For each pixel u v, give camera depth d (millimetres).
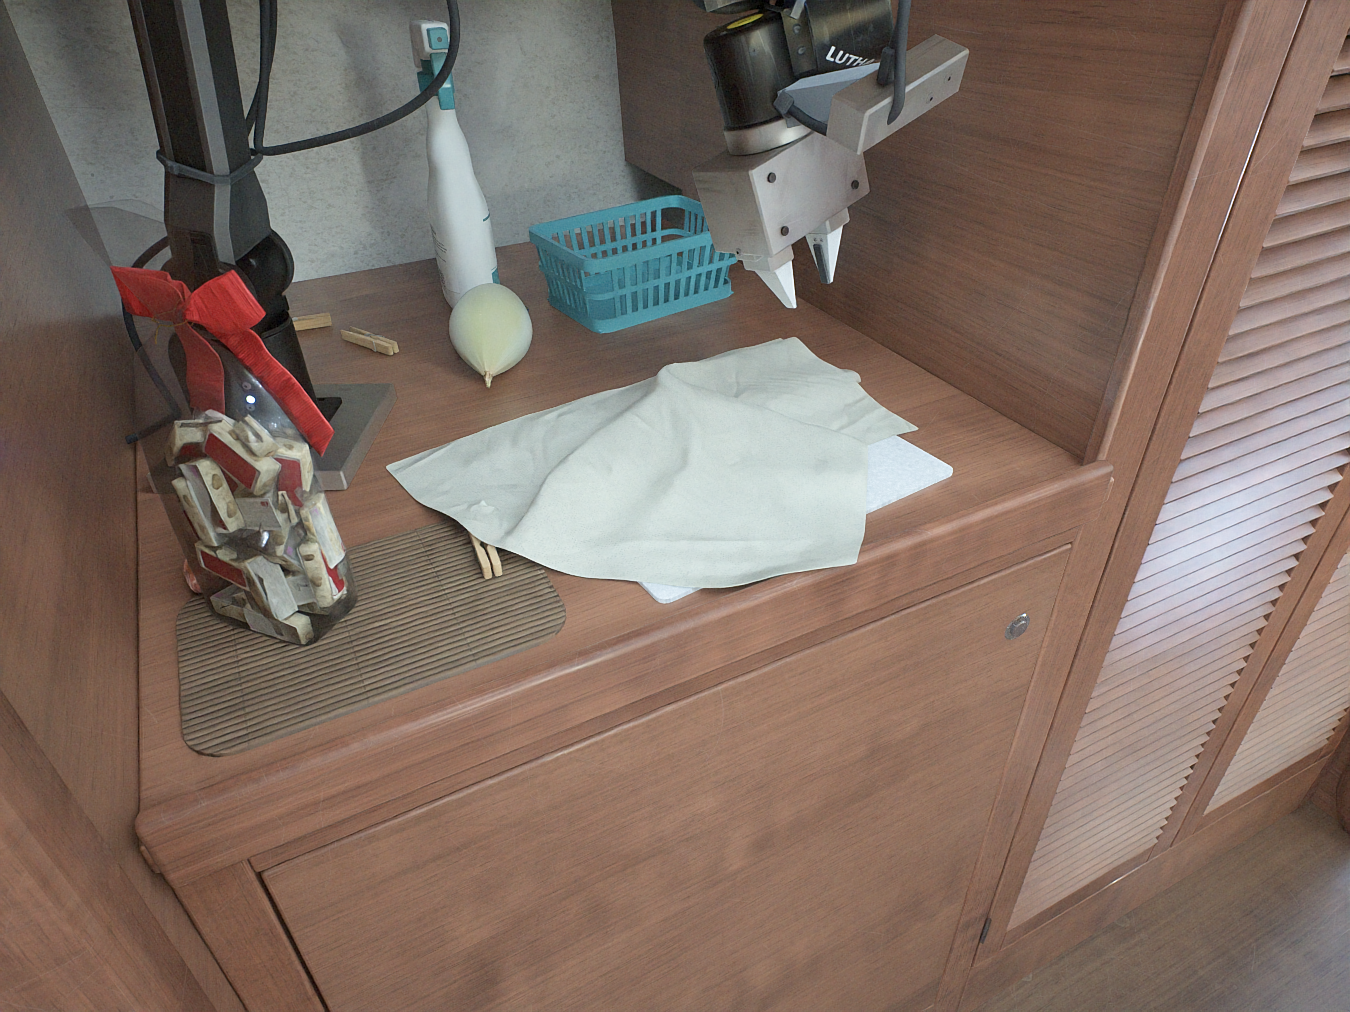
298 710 474
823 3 512
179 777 444
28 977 298
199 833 411
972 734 771
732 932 753
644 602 544
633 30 1118
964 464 665
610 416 731
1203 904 1317
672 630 493
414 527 615
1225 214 555
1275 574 893
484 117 1105
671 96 1078
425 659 504
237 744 457
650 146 1167
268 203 994
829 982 912
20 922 285
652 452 668
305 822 438
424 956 568
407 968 566
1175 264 558
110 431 645
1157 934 1281
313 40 963
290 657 508
